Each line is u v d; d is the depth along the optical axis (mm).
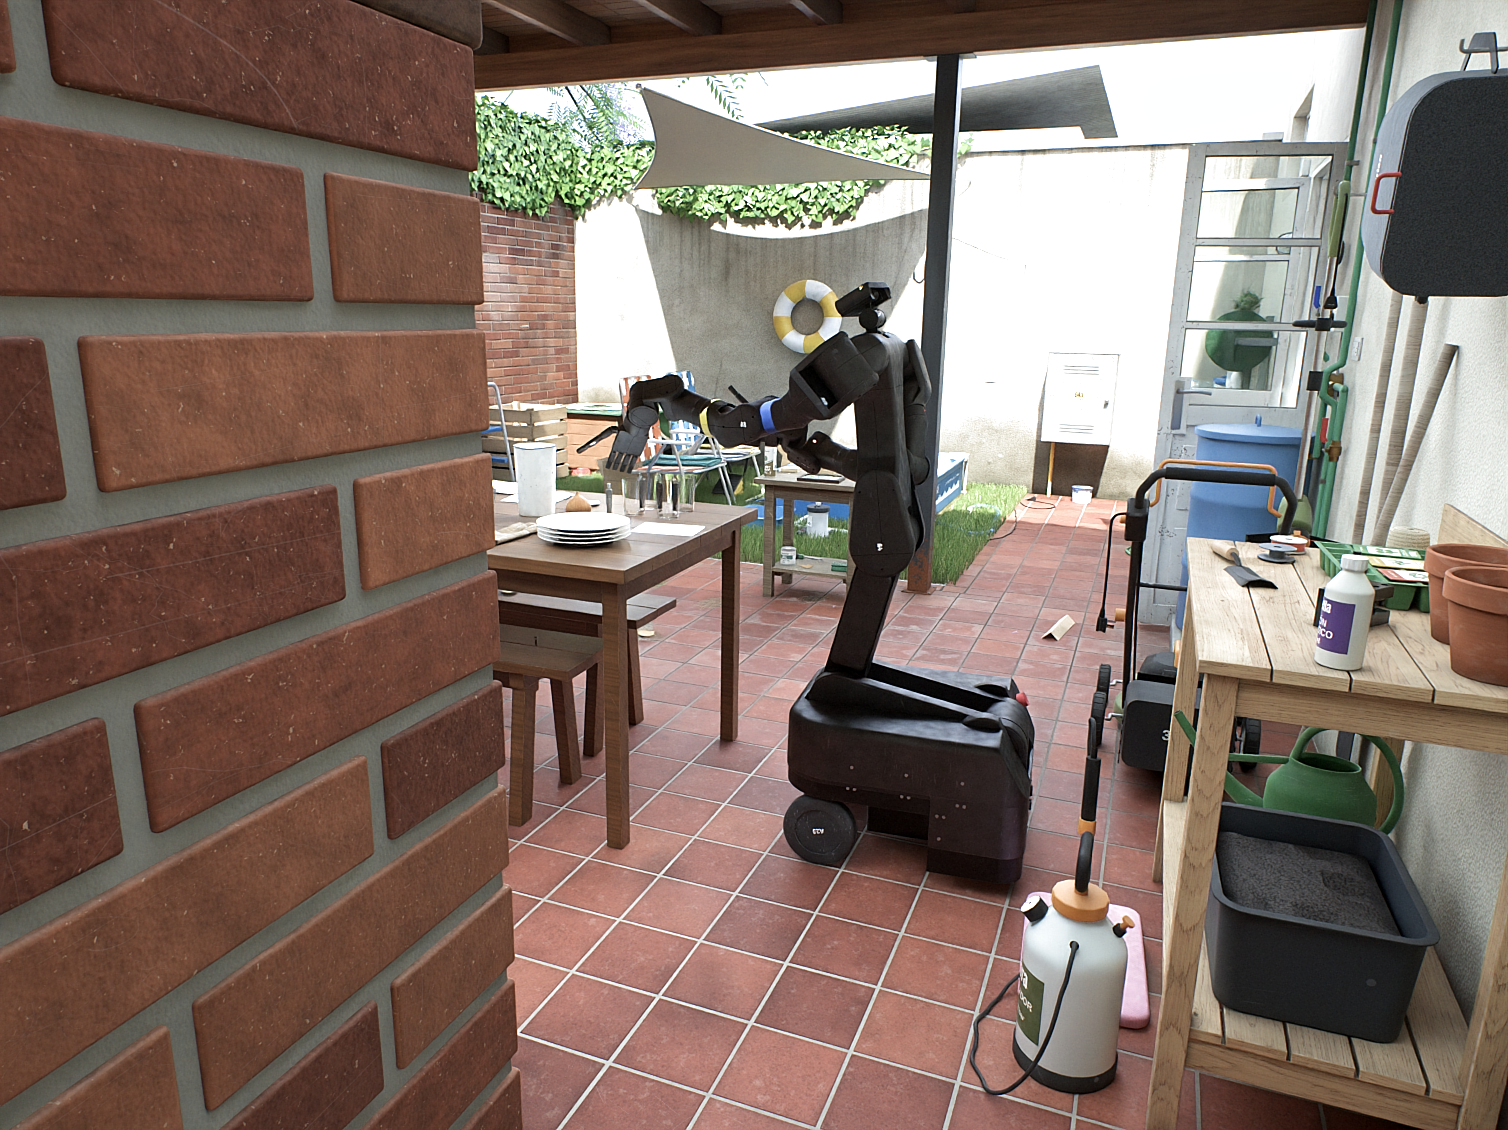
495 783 630
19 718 353
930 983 2075
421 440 528
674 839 2621
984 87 7847
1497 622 1370
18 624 345
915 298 7812
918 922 2282
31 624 349
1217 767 1527
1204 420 4254
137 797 399
